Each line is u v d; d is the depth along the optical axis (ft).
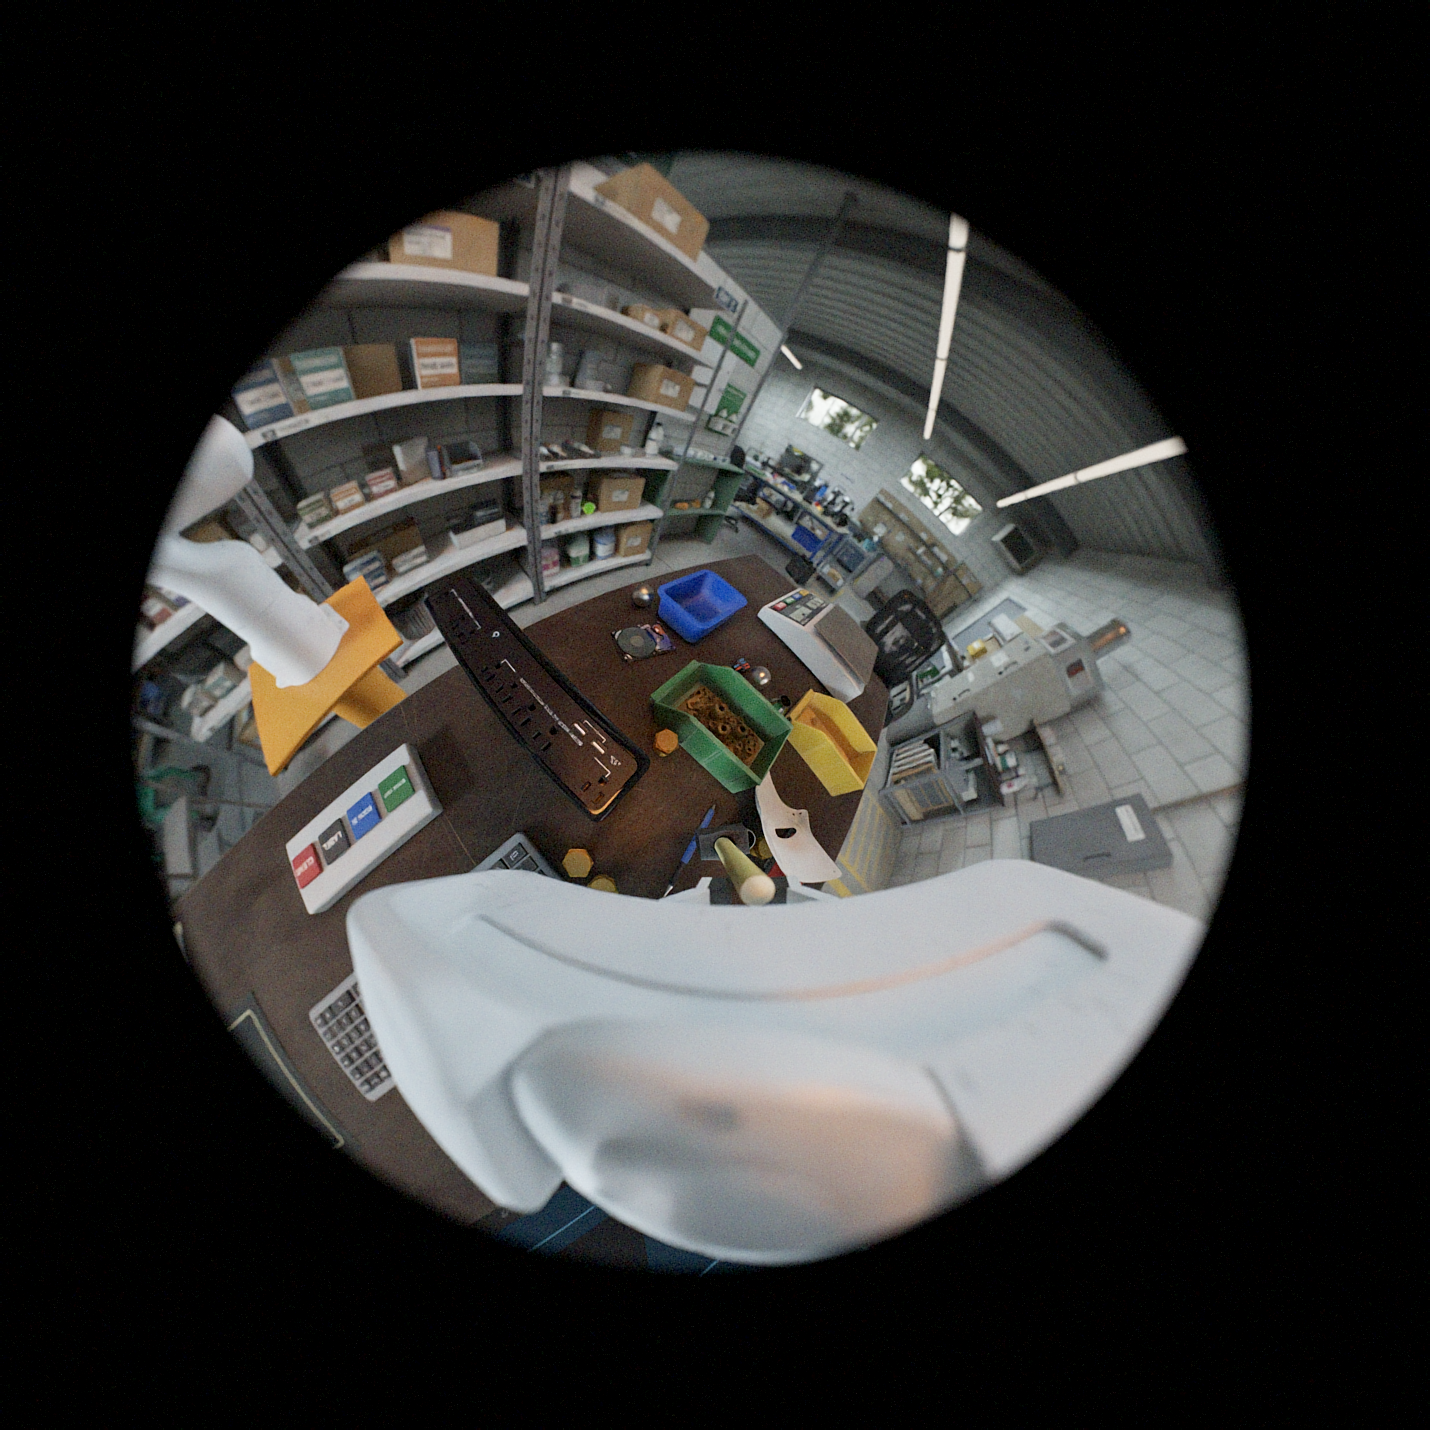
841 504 8.404
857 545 7.828
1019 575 6.206
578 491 3.400
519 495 3.331
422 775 0.658
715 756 1.042
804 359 6.677
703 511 6.486
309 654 0.490
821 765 1.330
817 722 1.520
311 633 0.480
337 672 0.635
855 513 12.165
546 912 0.176
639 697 1.226
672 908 0.208
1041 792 2.364
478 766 0.823
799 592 2.036
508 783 0.849
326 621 0.565
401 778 0.579
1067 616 2.992
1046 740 2.544
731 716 1.338
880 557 12.872
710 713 1.212
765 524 9.992
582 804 0.554
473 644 0.603
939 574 10.318
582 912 0.188
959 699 4.636
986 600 8.409
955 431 4.000
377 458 0.941
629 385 2.397
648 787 1.055
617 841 0.913
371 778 0.527
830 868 0.896
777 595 2.173
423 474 1.476
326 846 0.324
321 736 1.820
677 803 1.067
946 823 4.372
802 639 1.658
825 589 10.339
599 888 0.727
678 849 0.978
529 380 1.223
